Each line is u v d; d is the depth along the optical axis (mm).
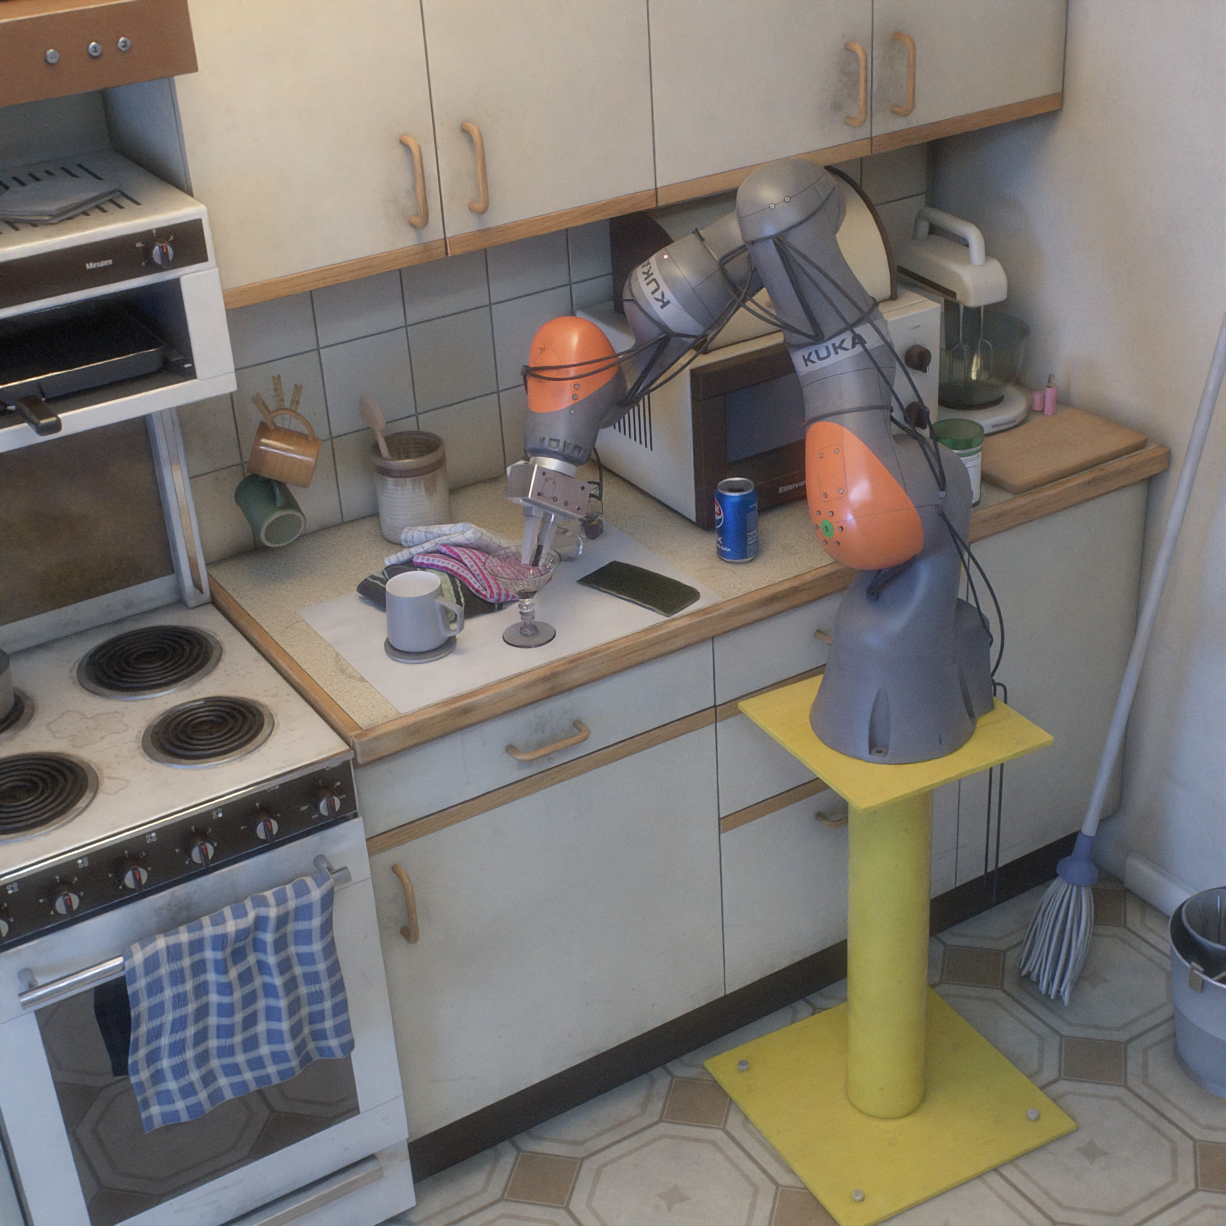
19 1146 2462
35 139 2581
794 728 2761
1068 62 3077
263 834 2451
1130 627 3334
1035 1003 3305
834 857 3154
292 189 2462
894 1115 3061
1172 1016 3255
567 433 2664
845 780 2636
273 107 2405
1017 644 3189
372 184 2519
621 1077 3179
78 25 2132
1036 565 3135
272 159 2432
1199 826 3360
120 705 2636
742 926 3100
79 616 2819
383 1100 2773
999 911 3534
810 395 2553
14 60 2110
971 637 2708
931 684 2643
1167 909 3481
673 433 2942
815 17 2789
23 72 2120
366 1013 2689
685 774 2893
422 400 3058
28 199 2350
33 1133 2465
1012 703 3243
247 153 2411
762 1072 3177
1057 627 3227
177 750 2505
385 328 2970
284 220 2473
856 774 2647
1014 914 3523
